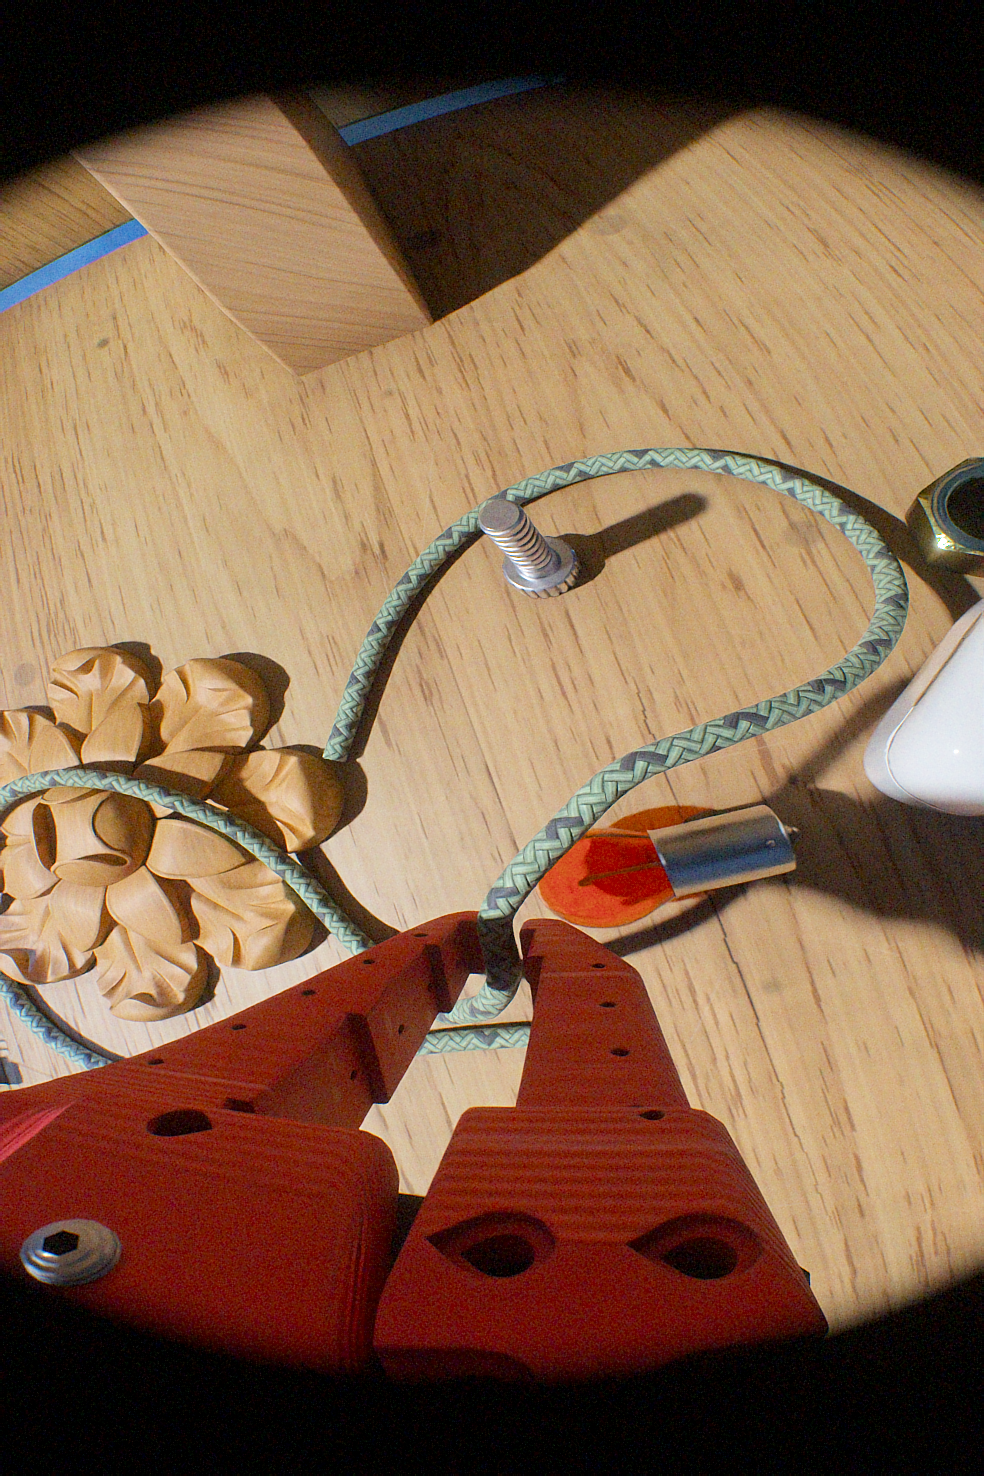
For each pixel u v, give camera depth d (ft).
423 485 0.546
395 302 0.526
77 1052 0.561
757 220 0.495
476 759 0.508
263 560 0.579
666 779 0.470
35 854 0.564
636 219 0.524
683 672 0.475
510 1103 0.473
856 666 0.349
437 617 0.530
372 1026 0.264
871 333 0.463
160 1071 0.219
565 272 0.535
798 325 0.479
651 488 0.496
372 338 0.564
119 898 0.533
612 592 0.495
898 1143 0.402
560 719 0.495
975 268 0.445
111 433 0.649
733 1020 0.440
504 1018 0.481
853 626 0.448
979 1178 0.384
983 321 0.442
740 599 0.470
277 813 0.530
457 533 0.515
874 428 0.457
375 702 0.536
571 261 0.535
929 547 0.417
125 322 0.668
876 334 0.462
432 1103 0.488
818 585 0.457
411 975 0.302
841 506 0.434
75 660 0.578
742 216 0.499
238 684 0.537
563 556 0.485
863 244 0.470
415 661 0.531
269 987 0.533
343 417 0.575
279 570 0.574
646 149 0.530
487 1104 0.477
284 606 0.568
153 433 0.633
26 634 0.646
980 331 0.442
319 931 0.527
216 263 0.457
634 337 0.512
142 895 0.526
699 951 0.452
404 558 0.543
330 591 0.558
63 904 0.547
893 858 0.426
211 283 0.472
